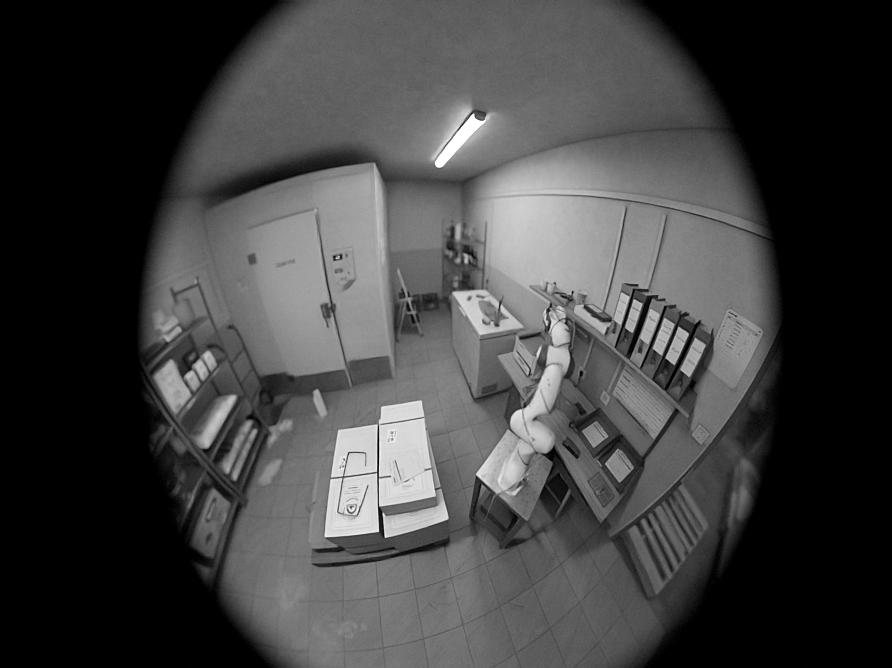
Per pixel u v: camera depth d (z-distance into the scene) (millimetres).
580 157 1160
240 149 661
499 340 2185
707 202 428
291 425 1840
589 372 1436
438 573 1044
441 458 1850
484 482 989
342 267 1840
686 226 568
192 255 832
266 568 705
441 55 532
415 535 920
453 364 3075
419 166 2556
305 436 1779
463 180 3735
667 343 609
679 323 547
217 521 624
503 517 1205
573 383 1611
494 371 2370
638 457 928
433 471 1173
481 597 918
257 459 1368
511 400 2085
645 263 863
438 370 2946
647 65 277
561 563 1039
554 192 1519
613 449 1054
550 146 1389
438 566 1084
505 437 1225
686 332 515
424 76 668
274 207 1321
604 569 912
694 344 482
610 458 1003
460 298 2836
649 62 261
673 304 672
